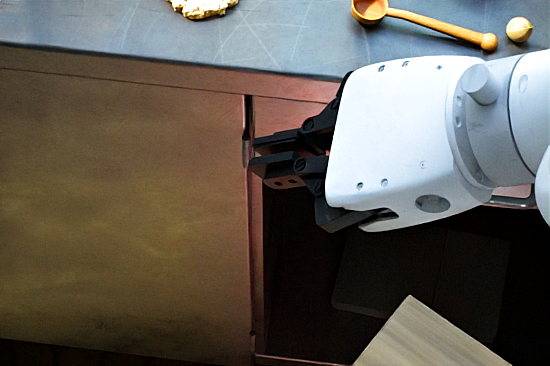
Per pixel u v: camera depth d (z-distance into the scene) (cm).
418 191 83.3
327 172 87.9
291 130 93.5
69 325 166.3
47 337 170.6
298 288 176.8
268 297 166.7
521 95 78.6
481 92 78.9
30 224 143.5
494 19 114.5
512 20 112.5
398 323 111.7
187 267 147.7
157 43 113.3
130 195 135.0
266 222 147.0
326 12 114.8
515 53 113.0
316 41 113.4
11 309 164.2
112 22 114.3
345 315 175.1
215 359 169.9
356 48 113.1
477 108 80.2
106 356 190.0
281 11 114.9
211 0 114.1
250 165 93.3
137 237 142.9
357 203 85.7
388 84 87.5
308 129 91.8
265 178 93.1
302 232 180.6
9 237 146.9
